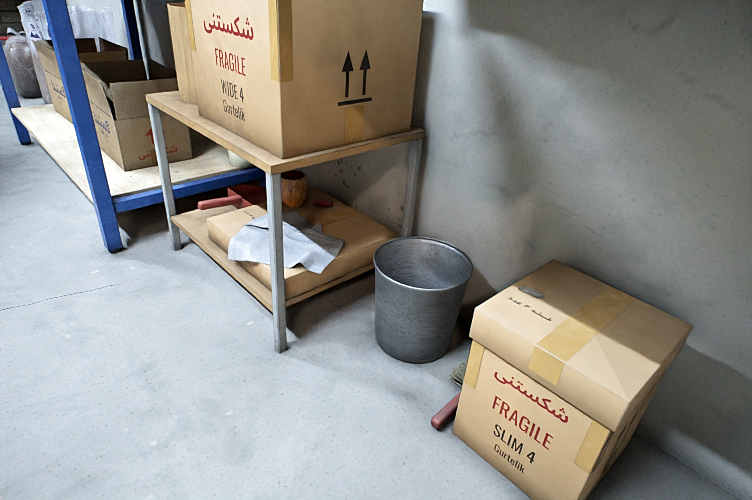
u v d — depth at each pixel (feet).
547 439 2.499
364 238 3.994
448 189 3.736
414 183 3.832
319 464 2.826
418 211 4.055
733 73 2.237
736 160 2.330
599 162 2.817
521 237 3.376
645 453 3.045
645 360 2.305
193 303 4.024
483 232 3.611
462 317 4.055
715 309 2.601
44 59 5.990
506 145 3.239
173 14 3.525
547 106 2.945
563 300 2.686
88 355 3.442
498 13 2.994
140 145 4.930
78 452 2.788
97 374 3.297
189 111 3.649
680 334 2.495
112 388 3.203
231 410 3.115
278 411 3.133
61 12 3.543
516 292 2.722
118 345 3.547
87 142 4.020
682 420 2.925
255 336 3.730
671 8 2.336
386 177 4.219
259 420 3.063
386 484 2.746
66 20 3.583
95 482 2.640
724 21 2.204
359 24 2.888
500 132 3.242
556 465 2.508
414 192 3.881
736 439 2.727
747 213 2.363
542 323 2.496
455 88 3.401
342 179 4.697
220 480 2.699
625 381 2.175
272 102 2.807
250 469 2.769
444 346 3.606
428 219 3.996
